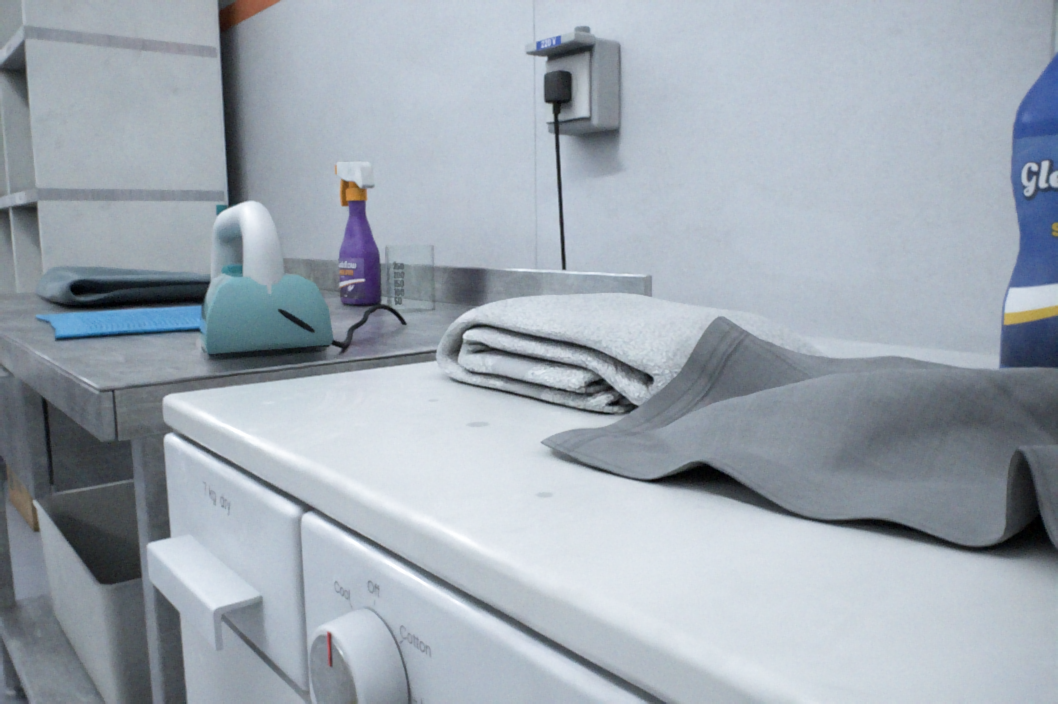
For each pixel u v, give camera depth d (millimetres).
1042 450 269
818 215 927
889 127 855
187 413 530
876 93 862
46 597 1797
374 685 326
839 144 900
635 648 235
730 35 993
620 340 484
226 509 482
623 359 476
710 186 1037
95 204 1918
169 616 722
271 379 747
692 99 1045
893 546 285
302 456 410
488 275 1272
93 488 1758
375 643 334
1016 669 204
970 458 356
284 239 2020
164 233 2018
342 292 1363
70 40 1853
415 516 326
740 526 307
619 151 1149
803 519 313
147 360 793
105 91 1907
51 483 1039
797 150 939
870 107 869
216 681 543
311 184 1881
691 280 1074
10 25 2108
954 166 809
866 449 357
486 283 1277
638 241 1138
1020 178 482
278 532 424
